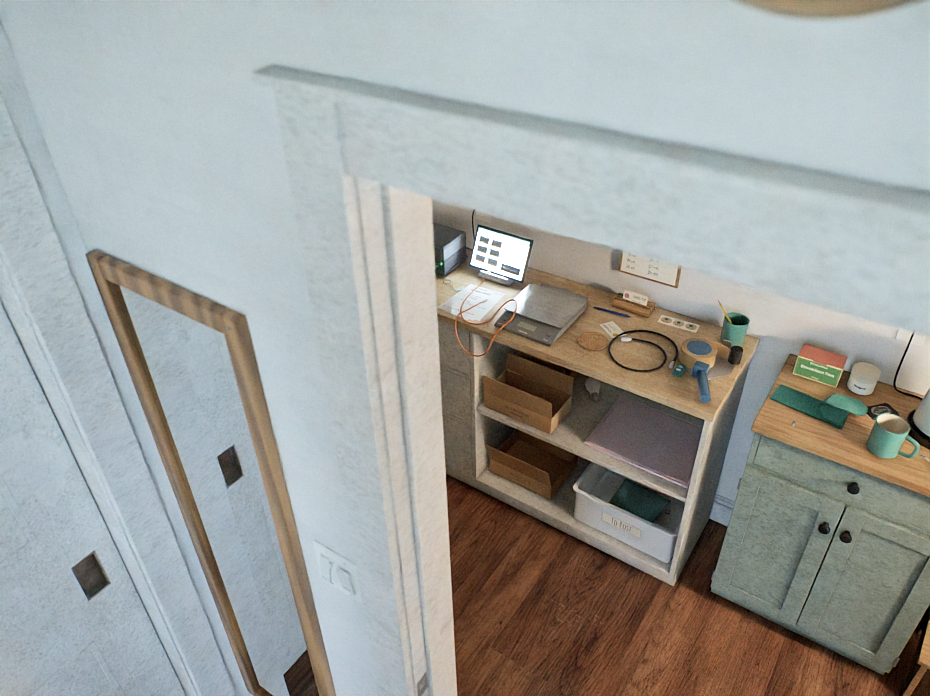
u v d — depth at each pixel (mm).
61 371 1333
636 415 2728
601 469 2960
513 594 2704
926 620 2464
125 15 911
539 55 616
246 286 1066
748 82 532
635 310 2570
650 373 2307
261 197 938
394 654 1380
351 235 848
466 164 704
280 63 797
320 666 1643
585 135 605
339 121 772
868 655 2332
